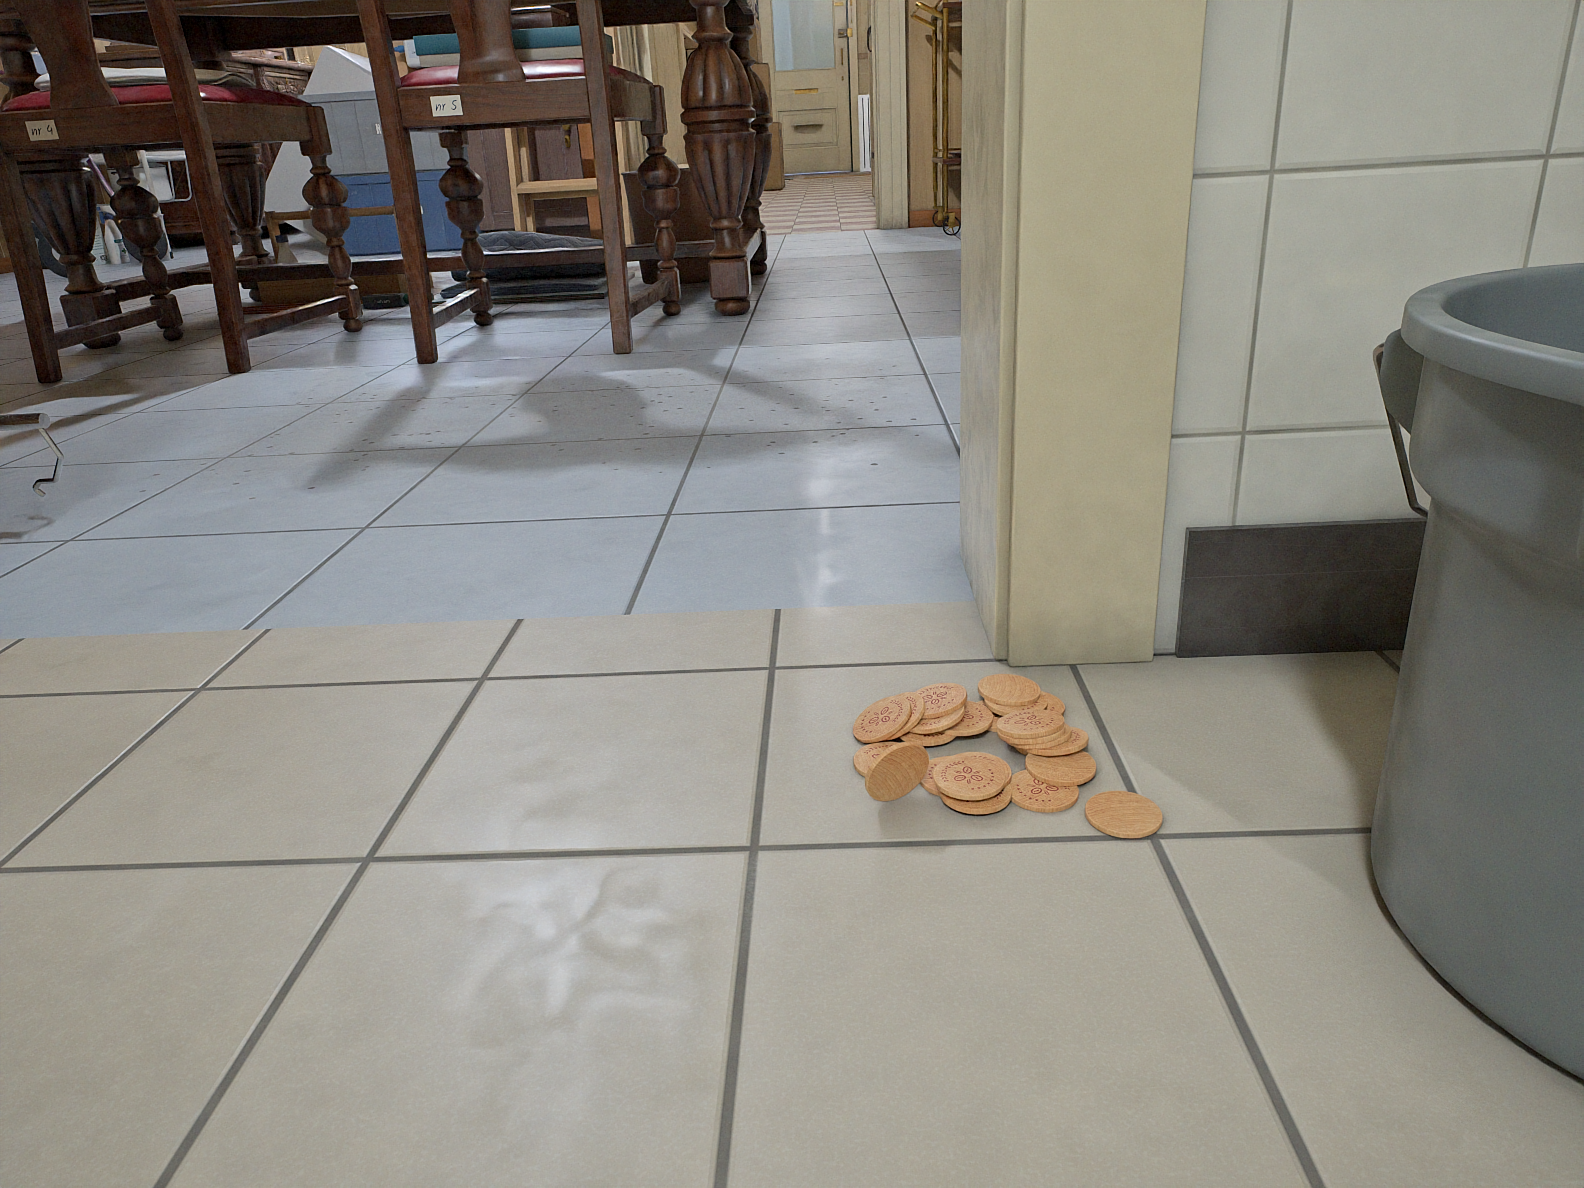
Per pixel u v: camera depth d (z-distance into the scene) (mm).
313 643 805
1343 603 690
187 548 1028
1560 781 361
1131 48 566
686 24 6223
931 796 575
